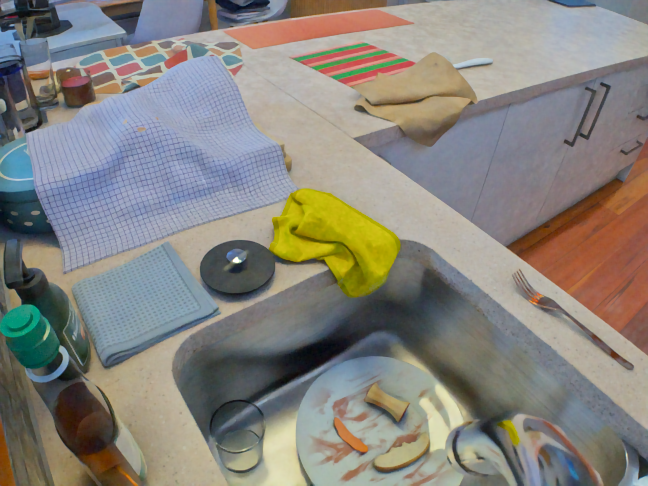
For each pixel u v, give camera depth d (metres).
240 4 2.921
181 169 0.714
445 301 0.697
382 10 1.745
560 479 0.098
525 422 0.131
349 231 0.672
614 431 0.502
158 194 0.699
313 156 0.857
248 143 0.787
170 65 1.153
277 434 0.688
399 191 0.783
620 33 1.860
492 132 1.277
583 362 0.528
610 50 1.604
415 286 0.745
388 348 0.819
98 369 0.493
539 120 1.413
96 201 0.666
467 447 0.174
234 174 0.746
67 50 1.301
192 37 1.386
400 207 0.748
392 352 0.813
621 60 1.517
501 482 0.640
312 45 1.357
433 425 0.692
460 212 1.451
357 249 0.631
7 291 0.568
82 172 0.640
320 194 0.734
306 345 0.729
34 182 0.608
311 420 0.686
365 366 0.759
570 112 1.523
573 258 2.014
